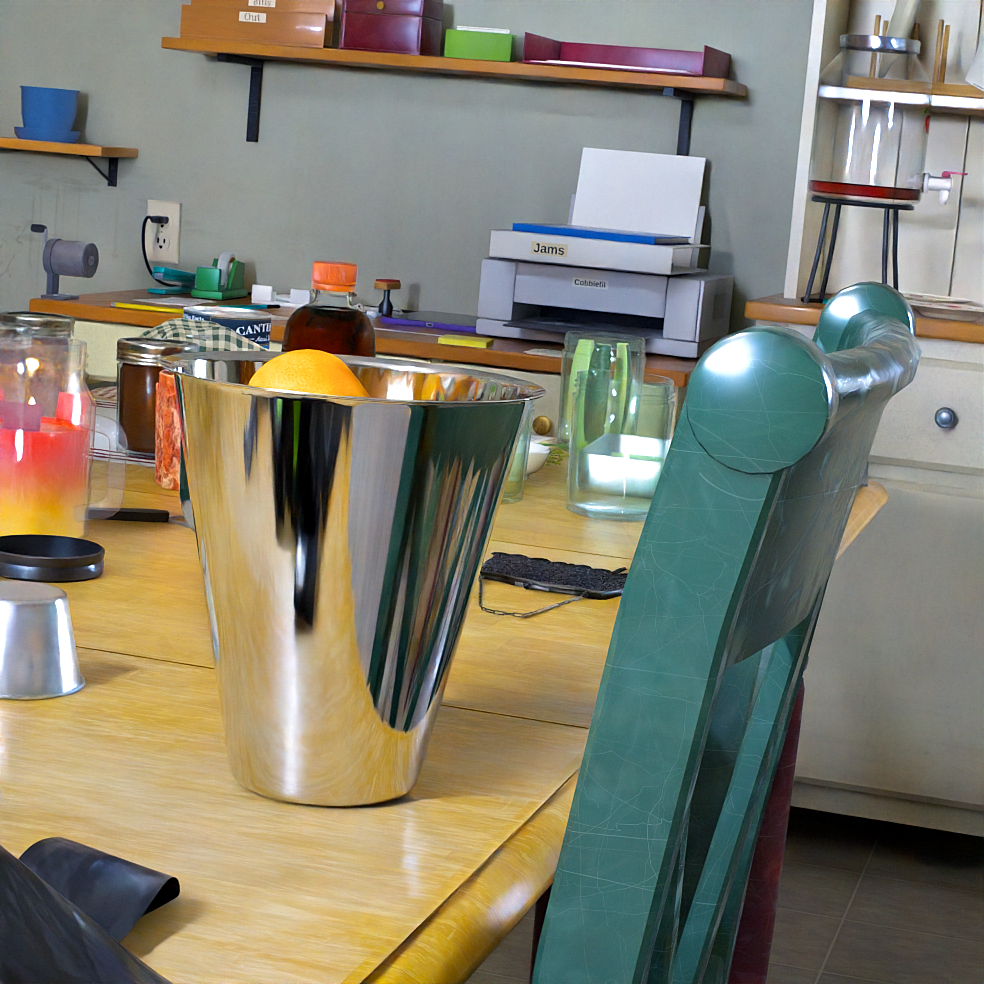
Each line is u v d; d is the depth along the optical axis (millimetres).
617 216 3778
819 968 2971
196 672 1200
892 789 3394
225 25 3835
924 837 3612
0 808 937
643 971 871
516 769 1066
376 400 904
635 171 3780
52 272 3614
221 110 4039
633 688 842
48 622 1122
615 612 1455
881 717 3385
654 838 852
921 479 3342
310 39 3797
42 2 4115
